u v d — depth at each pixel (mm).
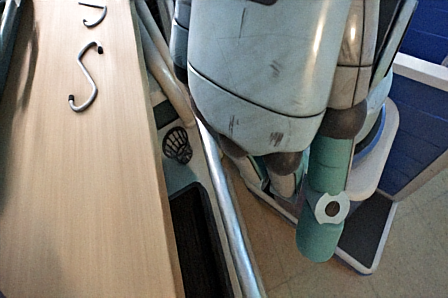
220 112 102
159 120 1076
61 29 299
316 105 87
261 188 163
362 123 104
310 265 950
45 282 170
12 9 286
